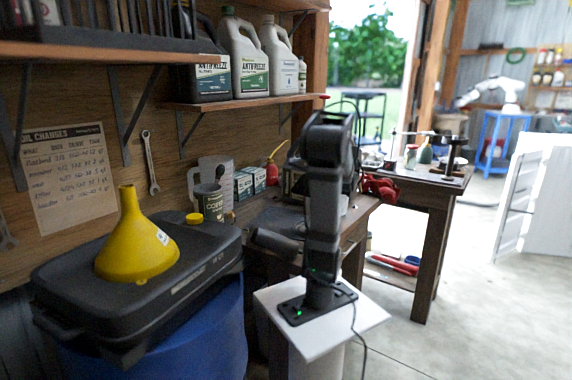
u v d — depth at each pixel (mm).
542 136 2685
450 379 1554
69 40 531
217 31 1124
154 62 716
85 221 955
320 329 678
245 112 1439
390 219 3259
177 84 997
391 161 1736
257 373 1348
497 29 4901
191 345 695
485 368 1613
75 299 629
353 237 1382
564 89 4627
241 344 883
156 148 1103
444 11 3834
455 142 1500
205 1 1147
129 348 620
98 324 602
